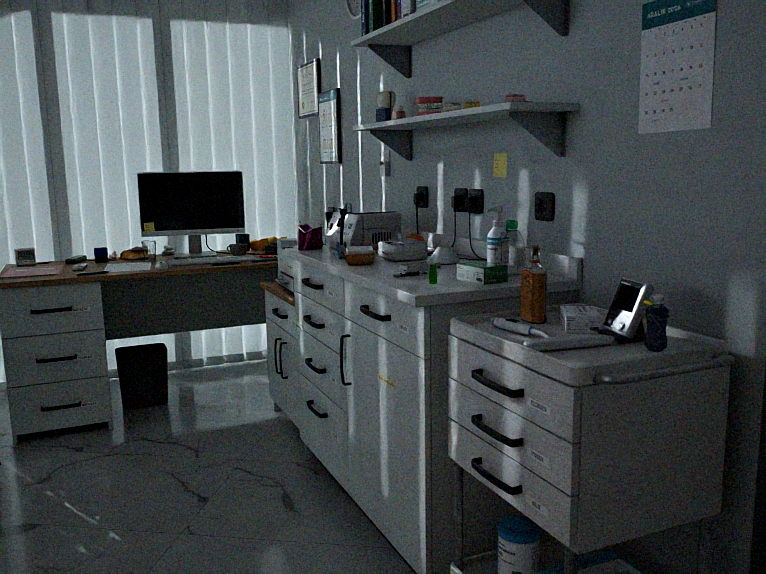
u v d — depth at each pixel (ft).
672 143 5.250
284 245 10.576
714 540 5.202
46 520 8.085
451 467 6.087
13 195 12.181
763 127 4.555
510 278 6.414
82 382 10.503
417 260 7.715
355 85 10.810
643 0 5.392
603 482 4.443
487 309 5.994
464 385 5.496
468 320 5.674
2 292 9.897
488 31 7.360
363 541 7.512
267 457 9.723
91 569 7.079
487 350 5.162
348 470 7.815
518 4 6.738
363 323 7.017
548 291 6.183
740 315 4.833
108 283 12.302
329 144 11.906
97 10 12.278
